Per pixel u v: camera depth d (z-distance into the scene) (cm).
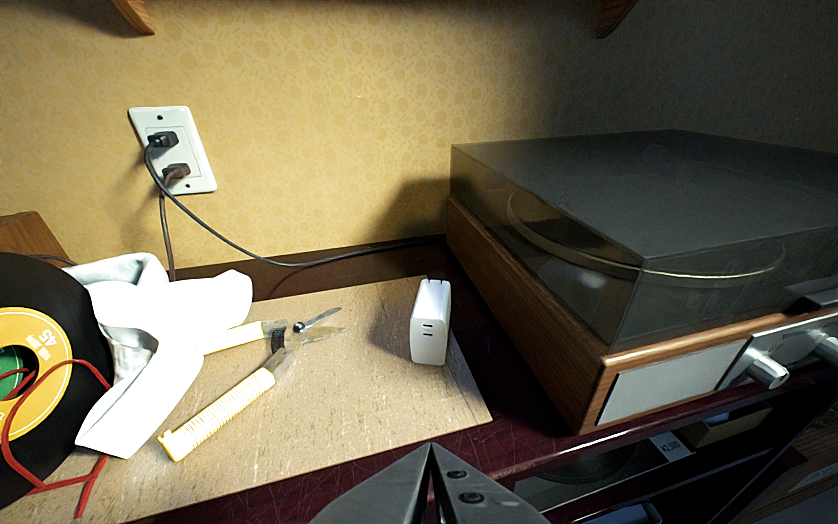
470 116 52.1
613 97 57.1
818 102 70.5
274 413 28.1
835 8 60.0
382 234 58.4
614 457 43.8
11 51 35.4
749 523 74.2
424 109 49.7
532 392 29.7
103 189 43.9
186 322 33.1
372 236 58.1
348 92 45.9
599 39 51.4
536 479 41.7
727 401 28.7
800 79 66.1
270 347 35.0
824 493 83.2
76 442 22.2
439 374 31.5
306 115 45.9
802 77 66.0
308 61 42.8
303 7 40.0
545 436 26.1
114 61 37.9
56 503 22.4
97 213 45.1
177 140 42.1
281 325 36.0
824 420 55.7
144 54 38.3
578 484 41.1
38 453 22.7
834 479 75.2
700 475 42.5
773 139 72.5
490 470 23.9
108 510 21.9
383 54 44.7
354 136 49.0
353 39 43.0
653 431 27.2
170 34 38.0
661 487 41.0
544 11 47.3
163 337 32.0
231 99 42.7
